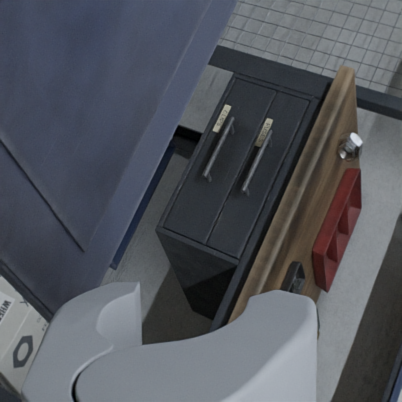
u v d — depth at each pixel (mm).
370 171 2235
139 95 454
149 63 455
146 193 2246
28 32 349
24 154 369
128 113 448
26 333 1821
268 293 282
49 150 387
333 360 1987
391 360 1951
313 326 248
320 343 2017
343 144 1805
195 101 2517
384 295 2040
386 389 1651
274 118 1820
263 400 210
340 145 1815
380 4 2536
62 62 378
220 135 1832
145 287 2221
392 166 2226
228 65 1931
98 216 447
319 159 1720
